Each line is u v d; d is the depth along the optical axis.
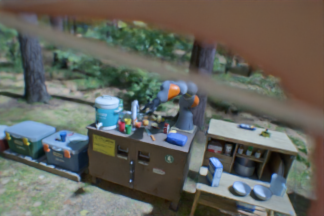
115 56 0.283
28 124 3.079
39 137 2.772
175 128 2.510
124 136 2.200
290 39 0.243
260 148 1.869
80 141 2.739
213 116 5.665
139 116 2.619
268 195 1.696
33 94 5.203
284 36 0.244
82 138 2.842
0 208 2.154
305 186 3.028
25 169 2.781
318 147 0.269
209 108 6.260
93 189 2.553
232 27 0.258
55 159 2.700
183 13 0.270
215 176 1.726
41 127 3.029
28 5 0.351
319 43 0.236
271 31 0.248
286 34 0.243
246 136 1.909
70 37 0.296
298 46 0.243
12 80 7.240
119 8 0.299
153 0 0.277
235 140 1.847
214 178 1.732
